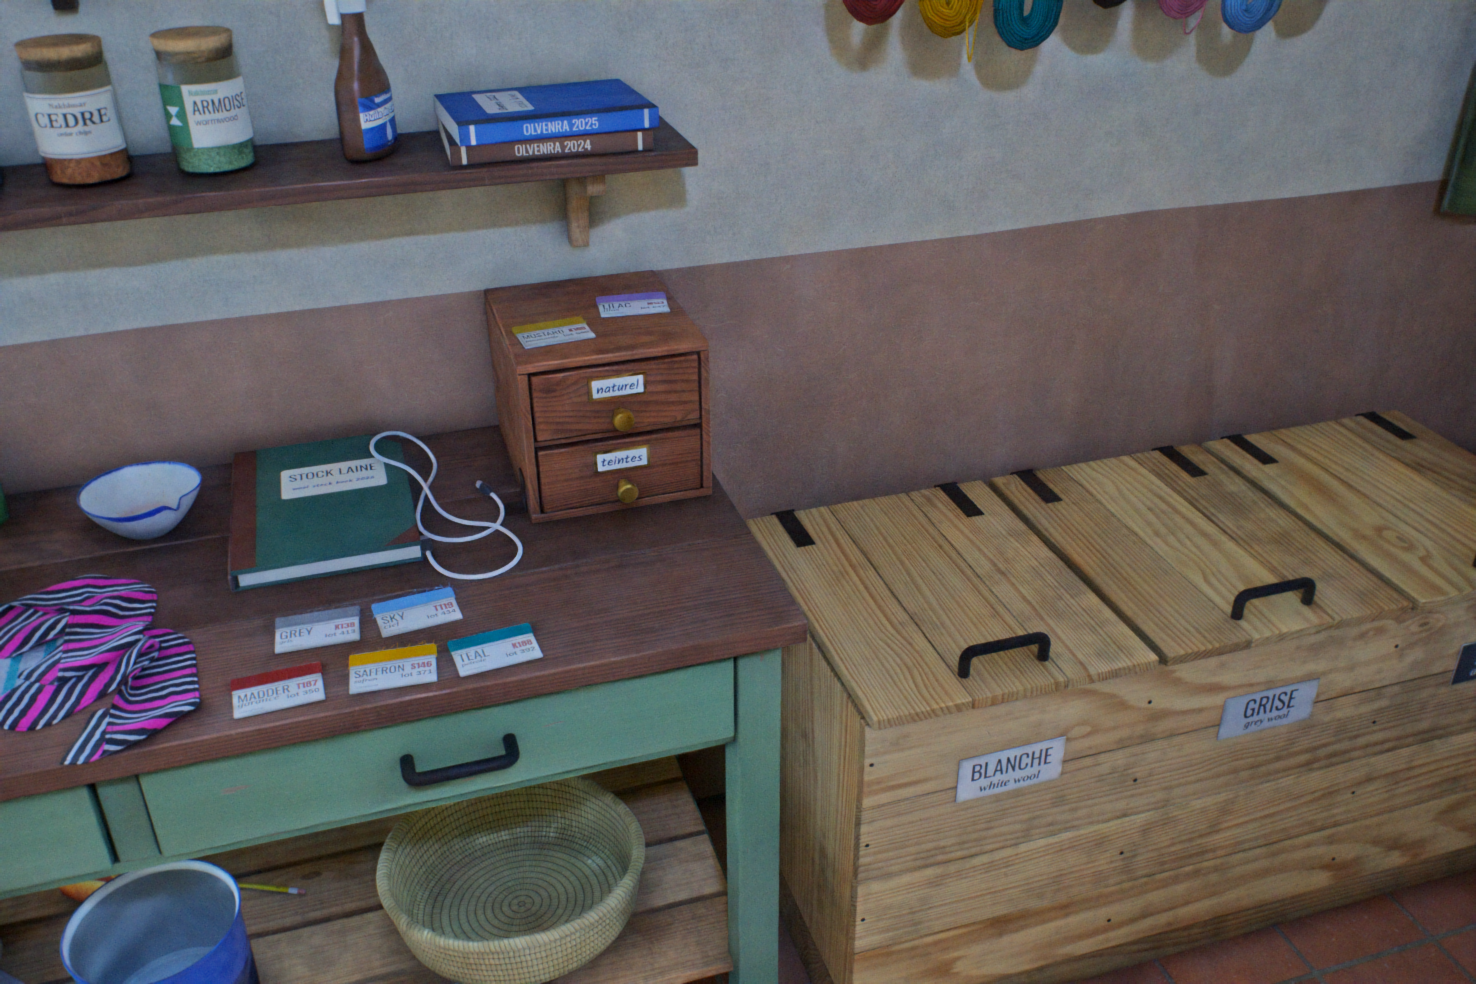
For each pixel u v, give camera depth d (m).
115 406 1.710
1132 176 2.018
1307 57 2.011
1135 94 1.951
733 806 1.615
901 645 1.677
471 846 1.932
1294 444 2.152
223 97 1.449
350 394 1.799
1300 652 1.746
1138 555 1.860
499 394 1.774
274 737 1.309
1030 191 1.975
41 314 1.629
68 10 1.484
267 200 1.452
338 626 1.441
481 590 1.506
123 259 1.628
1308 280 2.221
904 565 1.841
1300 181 2.119
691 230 1.838
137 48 1.522
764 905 1.689
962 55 1.839
